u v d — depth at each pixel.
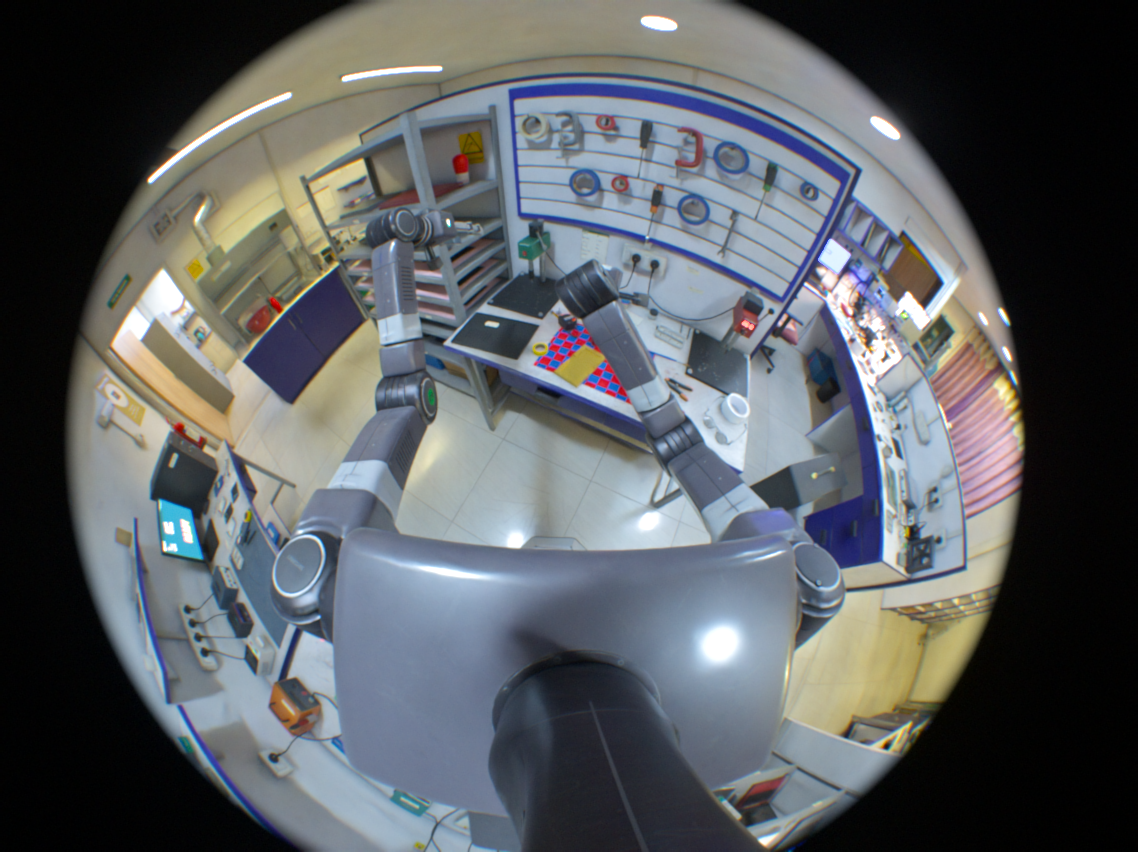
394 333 0.363
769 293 0.671
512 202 0.874
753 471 1.532
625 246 0.842
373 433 0.310
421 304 1.214
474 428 1.720
